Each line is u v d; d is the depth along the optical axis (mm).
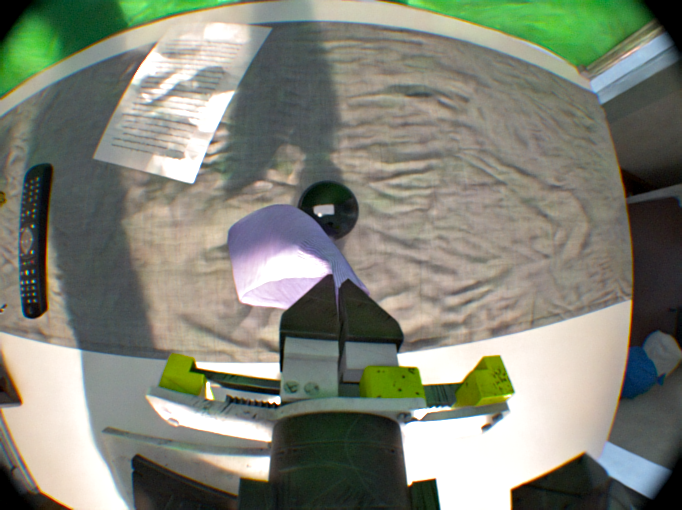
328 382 112
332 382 112
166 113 248
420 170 273
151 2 218
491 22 290
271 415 100
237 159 255
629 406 1003
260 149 258
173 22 255
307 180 260
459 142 280
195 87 253
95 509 198
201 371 120
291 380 110
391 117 273
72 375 219
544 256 285
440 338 265
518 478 269
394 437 92
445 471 259
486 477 264
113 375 228
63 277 225
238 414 97
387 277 263
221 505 207
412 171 272
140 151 243
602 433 293
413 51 283
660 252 1352
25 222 199
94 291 230
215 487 217
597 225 302
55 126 229
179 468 214
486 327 271
